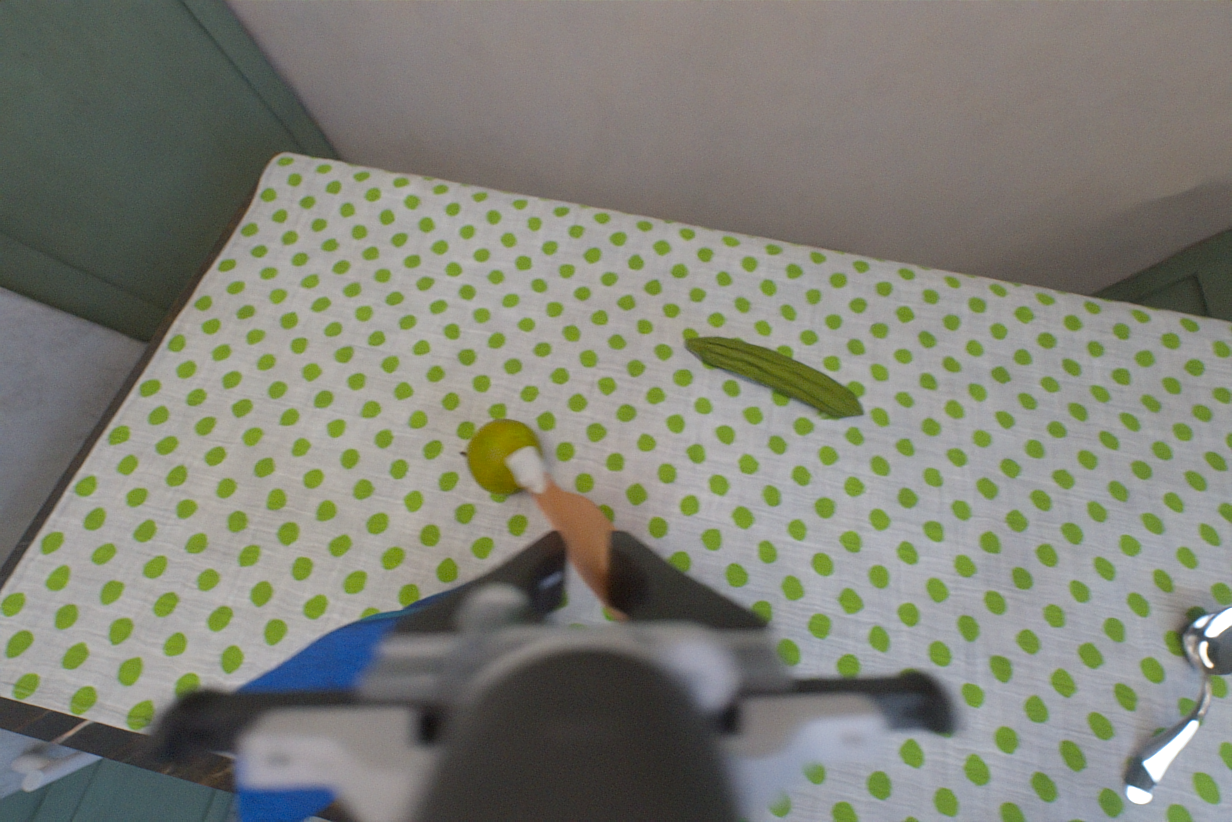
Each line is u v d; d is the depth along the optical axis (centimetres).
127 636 30.9
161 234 55.0
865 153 60.8
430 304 40.6
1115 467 36.0
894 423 37.0
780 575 32.8
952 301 40.6
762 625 9.7
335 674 16.6
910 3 44.1
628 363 38.7
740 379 38.3
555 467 35.5
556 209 43.9
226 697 7.8
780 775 6.8
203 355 38.5
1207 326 40.0
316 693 8.0
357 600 31.9
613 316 40.5
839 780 28.6
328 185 44.6
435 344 39.1
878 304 40.9
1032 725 29.7
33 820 53.0
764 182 69.0
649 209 80.0
